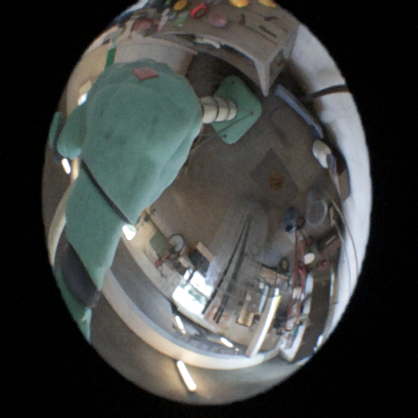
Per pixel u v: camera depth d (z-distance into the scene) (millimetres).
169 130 143
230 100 685
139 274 3195
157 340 587
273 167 953
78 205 51
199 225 2433
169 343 636
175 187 2266
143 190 155
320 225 712
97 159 68
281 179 937
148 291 2591
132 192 130
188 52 634
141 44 227
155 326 787
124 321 489
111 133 75
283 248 1305
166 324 1493
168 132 144
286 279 1060
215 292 777
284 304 2216
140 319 661
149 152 136
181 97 146
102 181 78
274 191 1061
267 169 1008
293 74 314
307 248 832
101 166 73
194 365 469
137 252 4528
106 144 73
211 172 1508
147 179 155
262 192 1176
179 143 192
